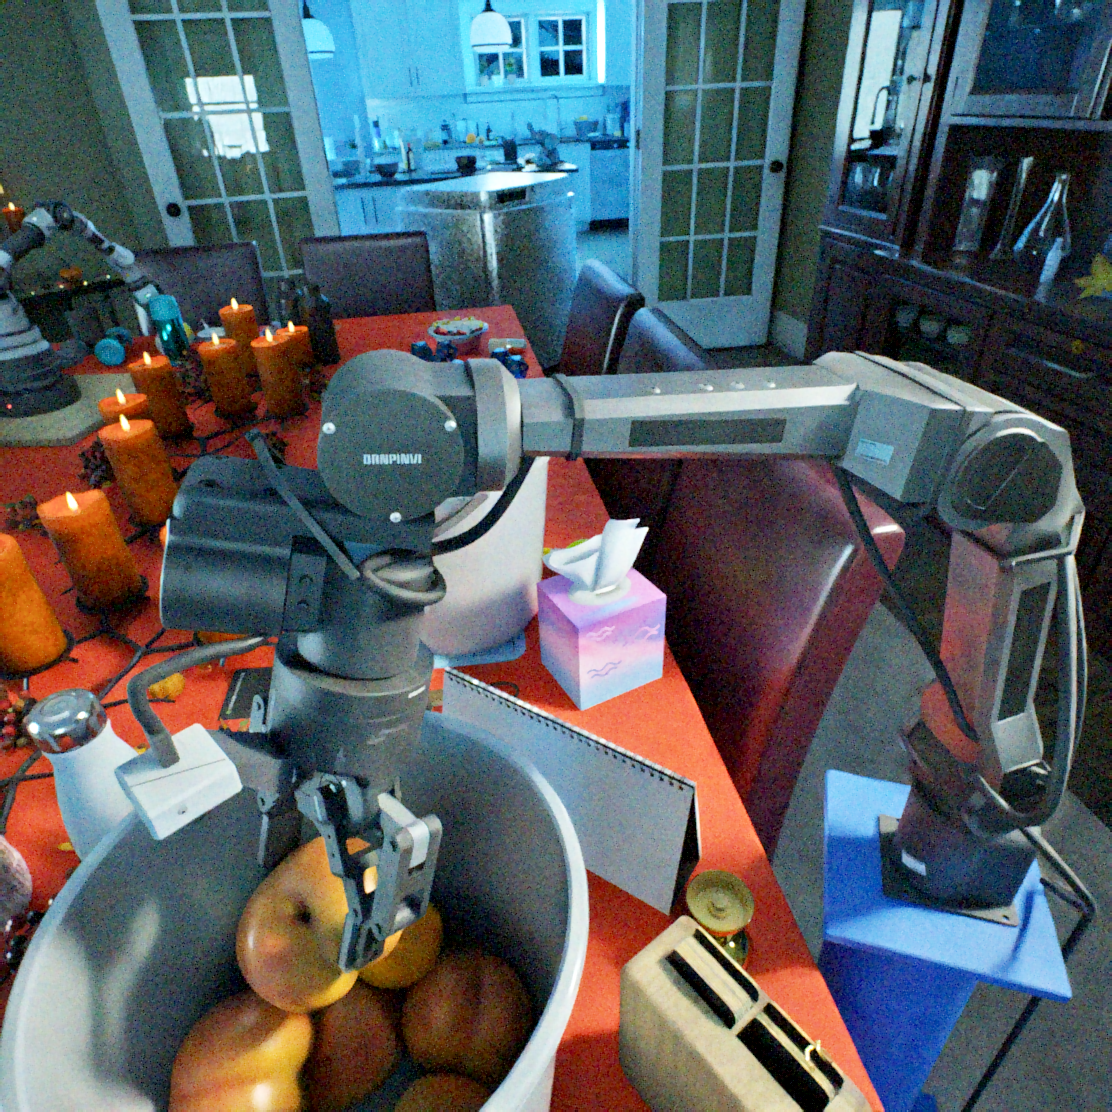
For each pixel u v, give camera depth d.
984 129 2.435
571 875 0.375
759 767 0.836
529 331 3.858
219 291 2.309
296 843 0.428
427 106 7.691
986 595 0.414
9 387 1.615
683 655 1.001
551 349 4.056
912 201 2.611
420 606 0.319
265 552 0.297
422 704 0.348
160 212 3.368
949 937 0.543
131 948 0.416
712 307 4.195
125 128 3.292
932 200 2.496
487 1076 0.471
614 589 0.797
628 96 8.029
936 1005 0.595
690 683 0.978
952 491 0.331
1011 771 0.466
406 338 2.101
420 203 3.632
